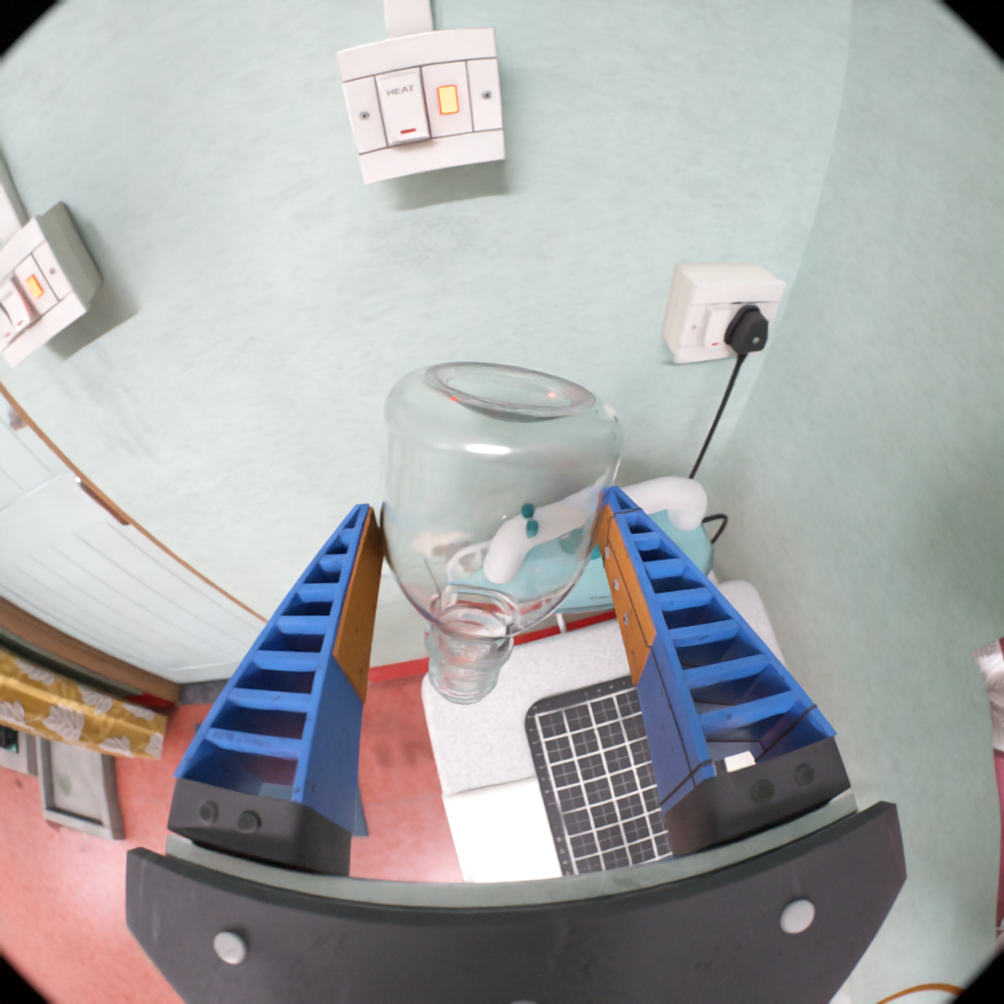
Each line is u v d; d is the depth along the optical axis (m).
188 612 0.835
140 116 0.129
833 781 0.056
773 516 0.528
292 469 0.449
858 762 0.366
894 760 0.301
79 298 0.183
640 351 0.424
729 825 0.055
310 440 0.422
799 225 0.307
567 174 0.259
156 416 0.334
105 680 0.924
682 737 0.075
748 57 0.167
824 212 0.282
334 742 0.083
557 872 0.326
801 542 0.476
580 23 0.156
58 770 1.009
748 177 0.265
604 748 0.386
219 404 0.351
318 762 0.073
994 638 0.188
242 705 0.081
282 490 0.472
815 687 0.467
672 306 0.368
